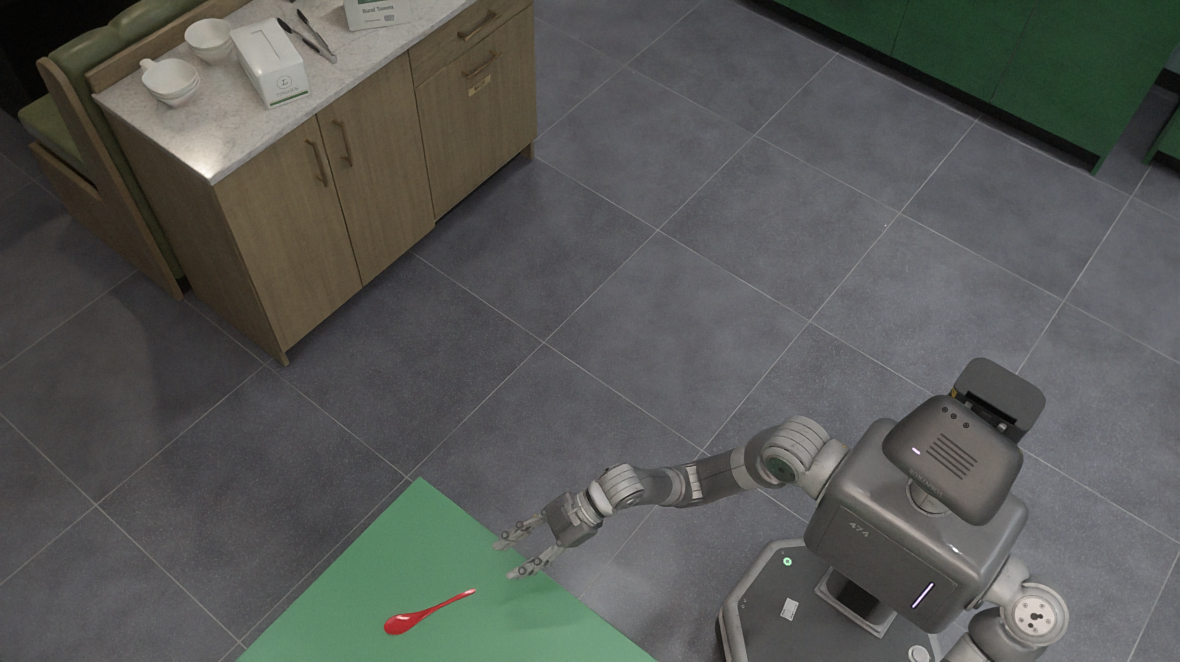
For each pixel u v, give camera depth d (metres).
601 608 2.555
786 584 2.334
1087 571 2.645
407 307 3.102
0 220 3.270
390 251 3.041
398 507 1.941
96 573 2.577
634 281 3.183
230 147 2.319
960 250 3.293
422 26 2.593
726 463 1.851
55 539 2.629
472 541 1.903
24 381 2.911
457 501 2.720
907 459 1.422
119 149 2.608
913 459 1.418
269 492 2.723
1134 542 2.697
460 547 1.896
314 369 2.959
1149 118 3.693
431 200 3.082
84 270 3.157
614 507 1.723
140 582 2.566
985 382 1.572
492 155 3.220
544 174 3.451
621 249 3.260
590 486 1.736
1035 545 2.685
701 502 1.958
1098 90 3.270
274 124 2.367
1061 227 3.363
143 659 2.452
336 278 2.889
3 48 3.223
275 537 2.647
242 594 2.554
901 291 3.185
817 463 1.666
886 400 2.944
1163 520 2.737
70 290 3.109
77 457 2.771
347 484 2.742
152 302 3.089
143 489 2.719
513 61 3.025
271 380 2.933
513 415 2.883
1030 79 3.401
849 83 3.767
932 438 1.408
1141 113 3.708
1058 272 3.247
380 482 2.748
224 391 2.907
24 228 3.252
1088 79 3.267
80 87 2.423
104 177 2.671
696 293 3.161
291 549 2.628
